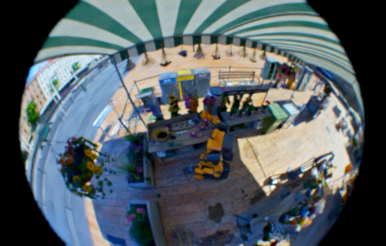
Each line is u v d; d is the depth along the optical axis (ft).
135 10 0.745
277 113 6.429
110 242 2.830
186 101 6.093
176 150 7.284
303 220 2.054
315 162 3.361
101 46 1.605
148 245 2.808
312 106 8.291
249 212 4.550
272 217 2.493
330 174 2.056
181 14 1.328
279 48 3.540
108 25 0.818
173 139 5.727
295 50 2.674
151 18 1.239
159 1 0.689
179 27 2.198
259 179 6.185
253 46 3.742
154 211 4.625
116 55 2.945
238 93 5.592
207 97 6.301
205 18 1.645
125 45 2.552
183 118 6.314
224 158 4.539
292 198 2.929
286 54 3.923
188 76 9.508
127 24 1.137
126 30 1.405
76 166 1.104
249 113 6.022
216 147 3.674
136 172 5.288
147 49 3.254
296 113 6.638
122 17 0.793
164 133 5.950
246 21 1.578
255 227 2.524
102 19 0.531
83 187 0.928
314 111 8.083
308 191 2.330
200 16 1.514
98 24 0.595
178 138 5.750
